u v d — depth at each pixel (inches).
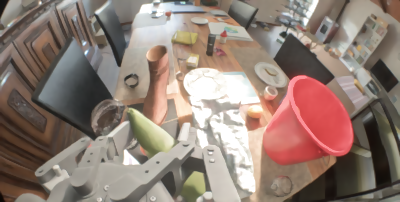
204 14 49.09
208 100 20.53
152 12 46.12
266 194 15.49
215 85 25.48
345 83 95.38
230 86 25.98
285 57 32.01
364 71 97.60
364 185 22.67
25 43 15.41
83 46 48.90
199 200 2.41
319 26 150.96
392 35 53.50
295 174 17.27
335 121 14.30
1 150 8.07
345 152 9.31
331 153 9.28
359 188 22.37
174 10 47.65
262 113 21.57
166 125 19.98
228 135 17.52
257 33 115.20
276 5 119.75
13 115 13.10
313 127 18.14
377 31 68.71
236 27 42.77
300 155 12.96
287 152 14.44
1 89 9.49
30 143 17.46
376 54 83.10
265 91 24.32
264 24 125.80
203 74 26.63
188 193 4.13
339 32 127.86
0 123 8.87
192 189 4.15
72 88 18.78
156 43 32.68
